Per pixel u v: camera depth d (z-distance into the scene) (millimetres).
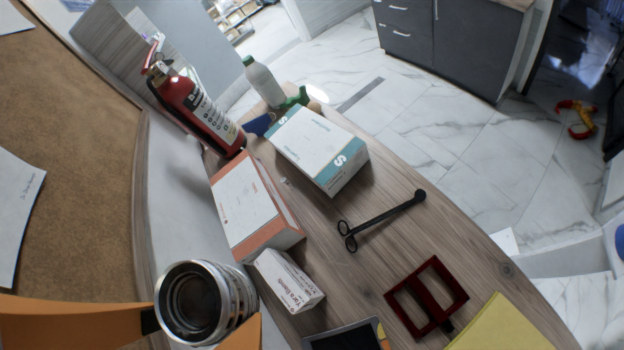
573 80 934
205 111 458
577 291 488
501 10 648
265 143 579
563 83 991
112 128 295
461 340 215
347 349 268
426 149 1357
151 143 427
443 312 241
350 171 410
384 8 1403
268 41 3272
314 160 407
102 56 354
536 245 773
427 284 289
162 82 370
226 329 73
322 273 365
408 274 309
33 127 116
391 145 1479
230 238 368
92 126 240
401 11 1295
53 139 147
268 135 491
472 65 1142
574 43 997
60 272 92
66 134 175
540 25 648
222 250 406
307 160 414
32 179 99
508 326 188
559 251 330
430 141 1370
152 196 318
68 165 161
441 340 234
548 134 963
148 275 188
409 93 1628
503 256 250
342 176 400
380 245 351
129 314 59
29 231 78
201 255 334
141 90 497
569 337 112
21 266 56
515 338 171
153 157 400
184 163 531
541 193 869
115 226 194
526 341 158
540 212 832
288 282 297
